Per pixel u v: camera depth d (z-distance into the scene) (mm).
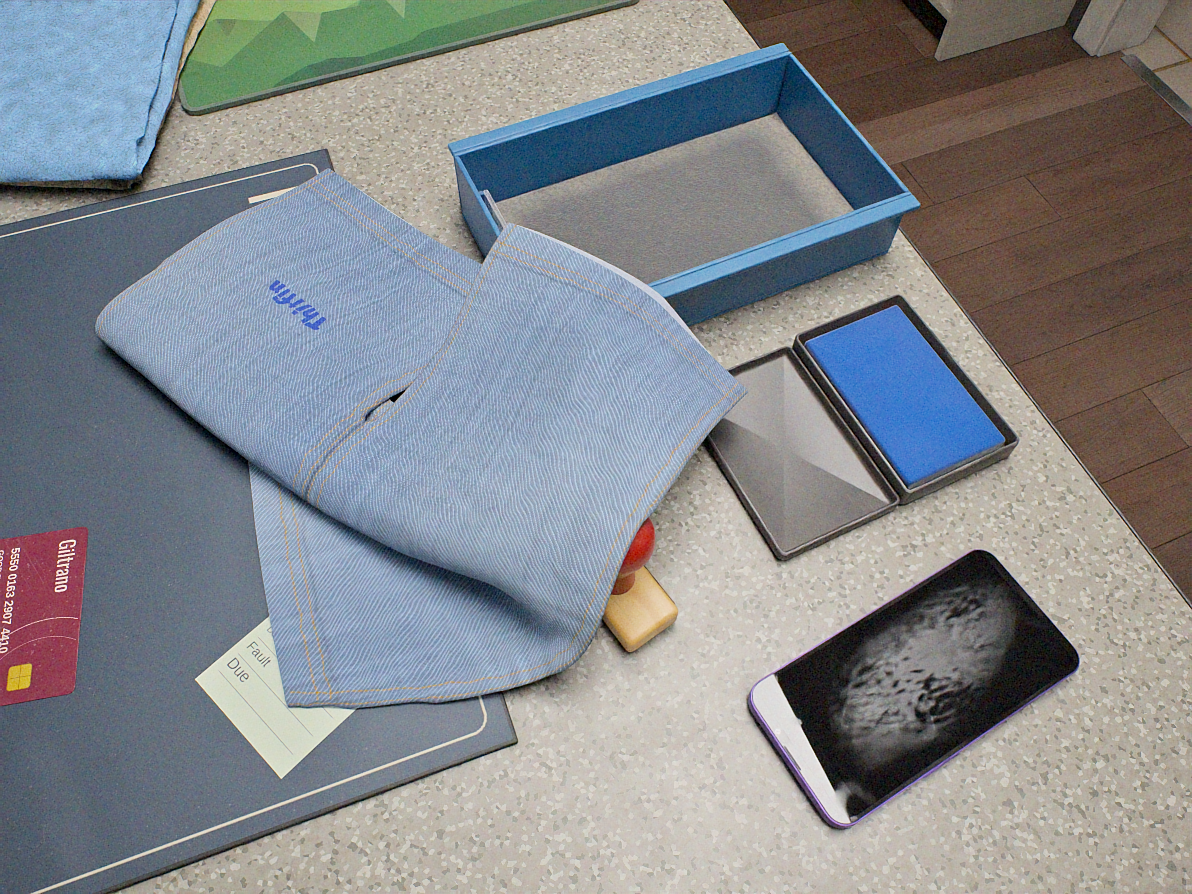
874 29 2135
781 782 424
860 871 406
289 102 642
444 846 409
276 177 602
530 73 661
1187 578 1474
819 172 608
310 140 624
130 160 577
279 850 407
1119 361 1681
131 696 436
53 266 563
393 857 406
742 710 440
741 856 408
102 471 494
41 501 485
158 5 637
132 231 578
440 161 616
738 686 446
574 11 689
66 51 621
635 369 444
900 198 538
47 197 595
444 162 616
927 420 505
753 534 485
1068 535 488
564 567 407
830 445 509
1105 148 1952
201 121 632
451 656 444
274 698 436
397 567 466
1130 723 440
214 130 627
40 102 597
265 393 488
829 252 551
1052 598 470
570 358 450
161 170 608
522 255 506
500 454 441
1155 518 1525
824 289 567
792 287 565
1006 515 493
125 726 429
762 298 560
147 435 506
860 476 500
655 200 593
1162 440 1600
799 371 532
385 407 495
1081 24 2091
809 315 557
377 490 456
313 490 466
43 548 471
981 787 424
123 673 441
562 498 412
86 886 396
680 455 423
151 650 447
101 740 426
